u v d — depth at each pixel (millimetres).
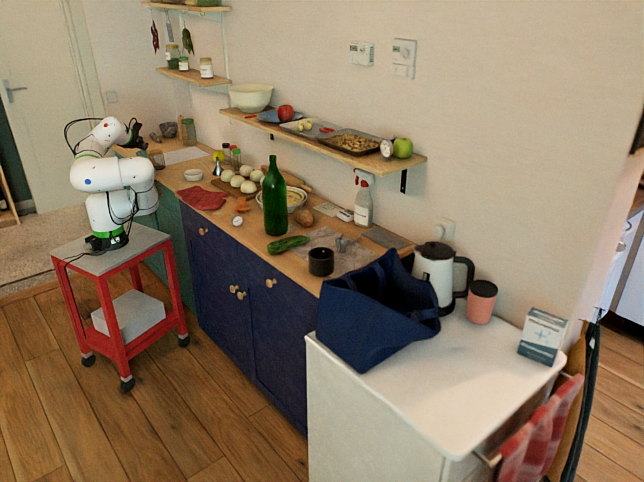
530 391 1357
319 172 2225
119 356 2281
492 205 1561
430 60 1572
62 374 2503
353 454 1576
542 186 1409
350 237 1917
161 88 3140
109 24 2808
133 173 1821
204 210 2137
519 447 1257
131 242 2292
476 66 1453
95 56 2824
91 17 2737
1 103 3882
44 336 2766
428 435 1228
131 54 2946
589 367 1611
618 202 1312
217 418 2254
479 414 1284
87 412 2286
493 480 1385
